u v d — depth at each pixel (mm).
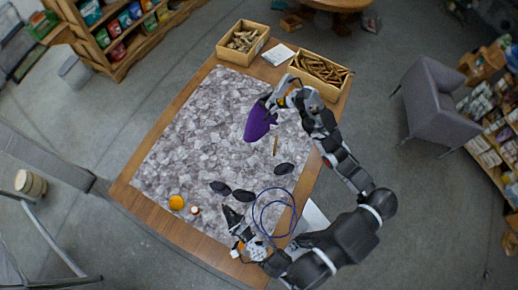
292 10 2726
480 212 1758
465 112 2008
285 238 1011
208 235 999
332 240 541
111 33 1867
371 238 523
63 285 947
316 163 1176
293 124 1266
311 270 511
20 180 1357
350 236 525
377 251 1627
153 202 1047
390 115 2206
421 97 1622
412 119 1743
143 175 1100
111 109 2082
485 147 1657
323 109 630
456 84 1682
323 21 2444
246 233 696
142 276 1464
